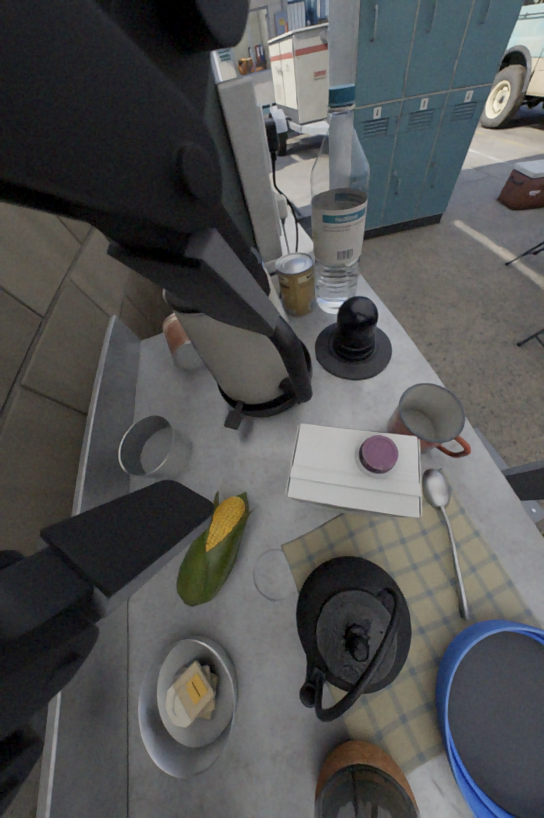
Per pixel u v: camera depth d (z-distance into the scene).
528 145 2.975
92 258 0.700
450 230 2.071
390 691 0.211
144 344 0.528
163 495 0.065
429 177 1.747
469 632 0.215
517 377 1.267
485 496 0.285
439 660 0.217
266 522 0.313
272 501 0.325
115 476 0.341
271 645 0.245
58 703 0.178
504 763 0.171
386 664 0.178
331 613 0.202
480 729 0.184
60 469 0.425
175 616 0.271
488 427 1.162
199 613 0.270
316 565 0.279
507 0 1.001
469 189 2.453
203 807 0.186
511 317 1.479
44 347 0.461
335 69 1.286
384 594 0.207
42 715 0.201
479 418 1.193
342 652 0.186
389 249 2.029
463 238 1.983
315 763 0.193
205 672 0.228
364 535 0.287
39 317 0.471
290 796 0.184
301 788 0.186
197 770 0.186
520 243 1.853
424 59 1.152
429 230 2.111
